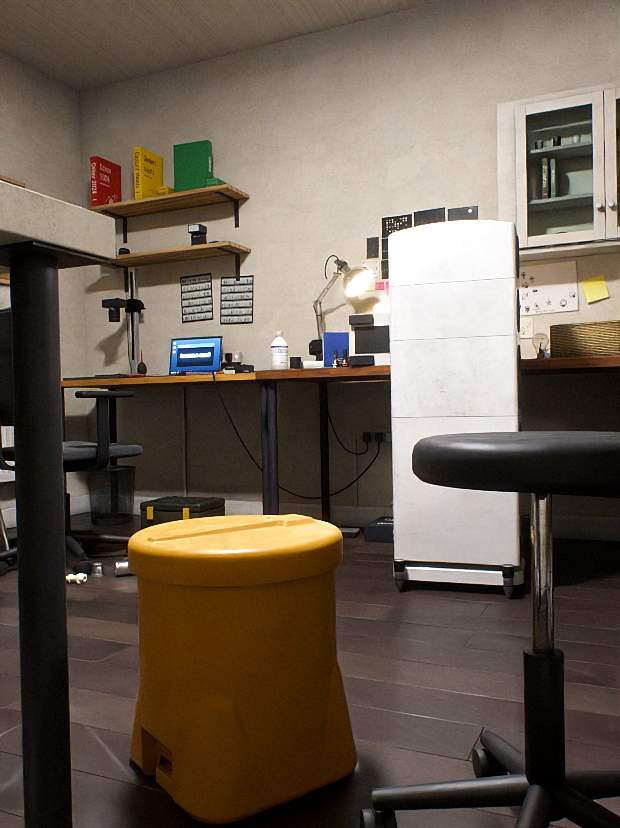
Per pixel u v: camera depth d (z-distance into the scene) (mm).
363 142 3537
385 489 3531
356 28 3539
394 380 2375
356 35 3540
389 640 1864
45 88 4024
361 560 2818
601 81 3086
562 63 3150
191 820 1073
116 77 4083
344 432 3613
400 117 3457
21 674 636
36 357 624
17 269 623
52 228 594
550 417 3204
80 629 2010
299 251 3694
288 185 3711
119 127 4148
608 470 784
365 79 3526
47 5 3340
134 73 4039
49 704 630
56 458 636
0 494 3712
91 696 1541
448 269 2308
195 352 3852
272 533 1193
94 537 2913
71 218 614
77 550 2698
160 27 3554
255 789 1072
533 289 3220
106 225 653
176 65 3954
